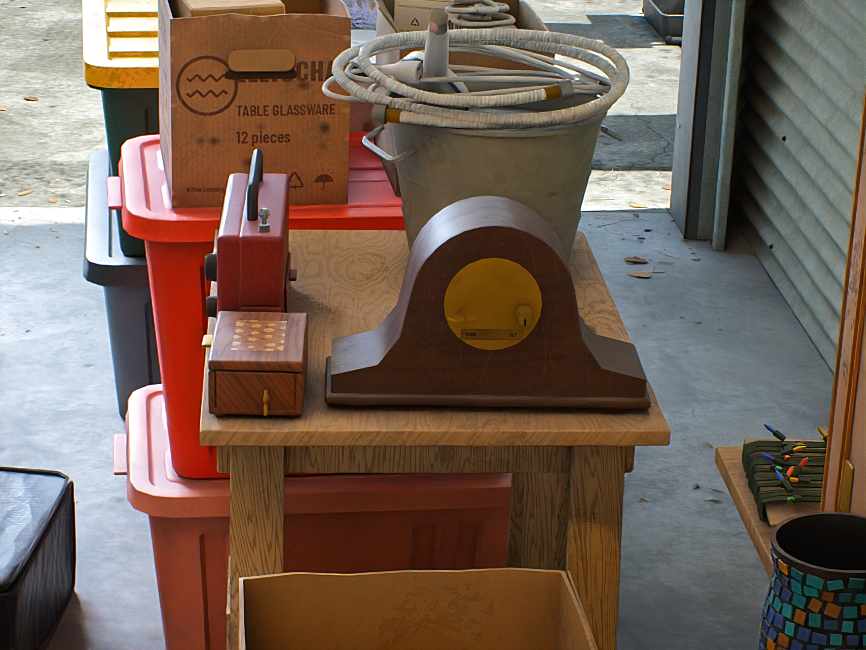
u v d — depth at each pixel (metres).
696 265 5.082
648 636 3.373
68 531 3.407
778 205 5.000
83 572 3.514
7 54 6.817
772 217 4.990
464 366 2.254
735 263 5.106
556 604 2.222
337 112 2.904
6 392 4.217
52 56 6.811
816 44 4.599
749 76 5.307
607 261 5.089
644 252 5.161
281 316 2.336
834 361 4.472
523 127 2.524
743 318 4.751
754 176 5.236
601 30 7.420
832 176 4.526
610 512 2.369
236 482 2.327
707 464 4.002
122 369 4.042
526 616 2.224
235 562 2.348
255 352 2.233
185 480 3.066
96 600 3.425
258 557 2.349
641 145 6.055
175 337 2.960
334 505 3.044
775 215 4.981
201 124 2.875
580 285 2.665
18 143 5.868
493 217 2.223
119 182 3.086
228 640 2.806
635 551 3.652
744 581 3.561
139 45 3.978
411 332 2.238
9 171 5.618
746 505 2.078
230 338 2.269
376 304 2.576
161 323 2.963
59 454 3.949
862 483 1.818
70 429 4.058
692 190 5.220
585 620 2.106
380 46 2.561
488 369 2.257
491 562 3.153
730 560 3.632
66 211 5.315
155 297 2.952
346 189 2.947
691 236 5.263
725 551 3.663
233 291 2.372
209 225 2.864
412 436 2.226
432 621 2.216
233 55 2.846
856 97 4.346
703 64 5.107
